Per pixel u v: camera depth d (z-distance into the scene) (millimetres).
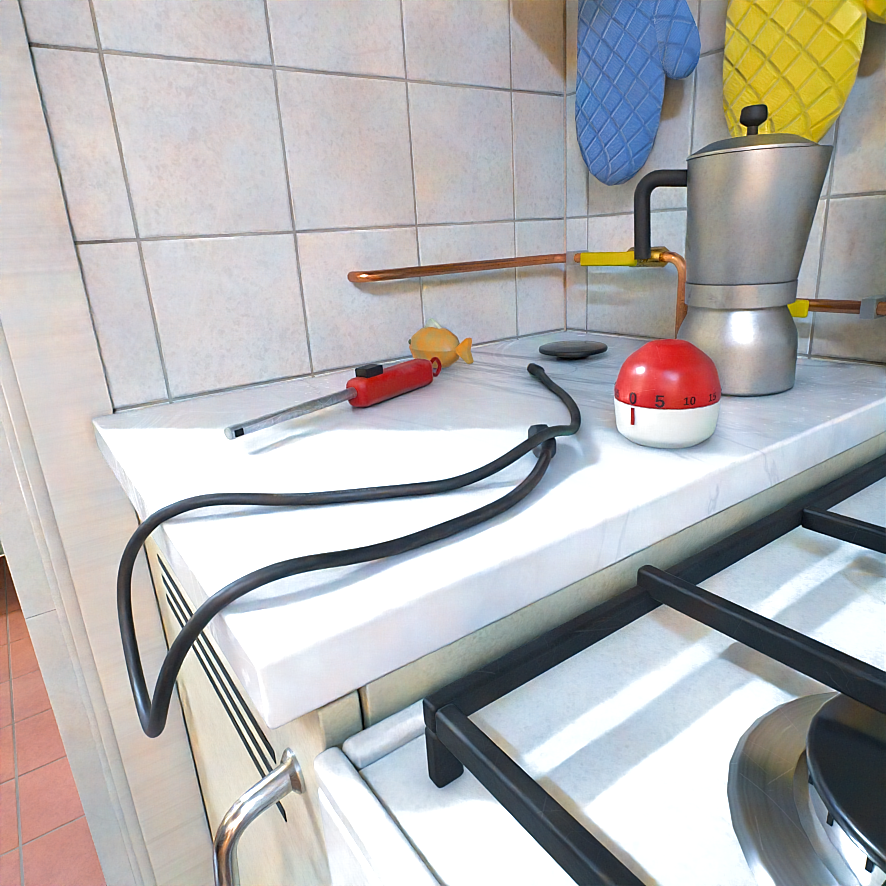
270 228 635
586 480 358
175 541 316
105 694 637
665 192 726
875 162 553
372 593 257
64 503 577
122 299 573
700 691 263
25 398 542
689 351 389
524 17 751
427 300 760
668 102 698
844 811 180
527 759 234
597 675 276
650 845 199
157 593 626
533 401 530
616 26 673
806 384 530
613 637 300
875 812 178
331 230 673
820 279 611
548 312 878
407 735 246
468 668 281
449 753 221
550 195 834
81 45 516
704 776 222
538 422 472
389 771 233
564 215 858
